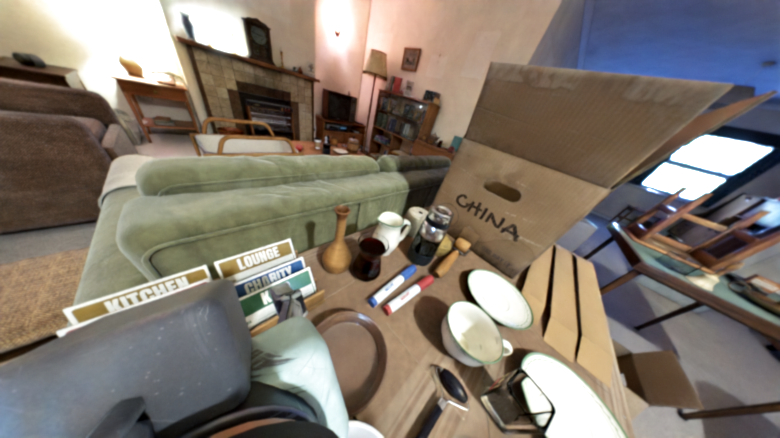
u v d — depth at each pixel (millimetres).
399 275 356
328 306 287
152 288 202
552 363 286
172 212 291
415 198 760
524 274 488
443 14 2205
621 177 286
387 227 357
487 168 428
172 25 1694
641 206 3868
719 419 1029
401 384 230
